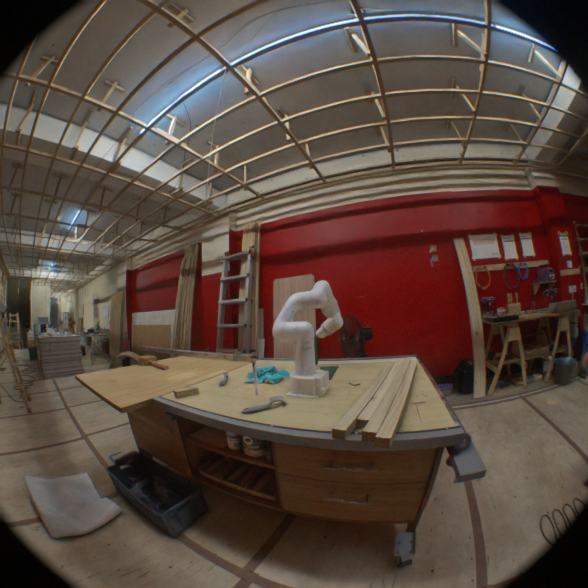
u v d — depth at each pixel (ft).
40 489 0.976
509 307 5.678
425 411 1.728
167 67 3.183
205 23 2.085
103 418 5.222
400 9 1.451
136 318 16.322
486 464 2.358
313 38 2.942
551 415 2.342
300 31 2.712
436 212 7.573
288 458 2.127
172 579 0.830
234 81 4.354
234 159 8.492
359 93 4.943
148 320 15.328
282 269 10.526
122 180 6.348
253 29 2.564
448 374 7.214
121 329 16.088
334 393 2.659
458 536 1.135
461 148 6.328
